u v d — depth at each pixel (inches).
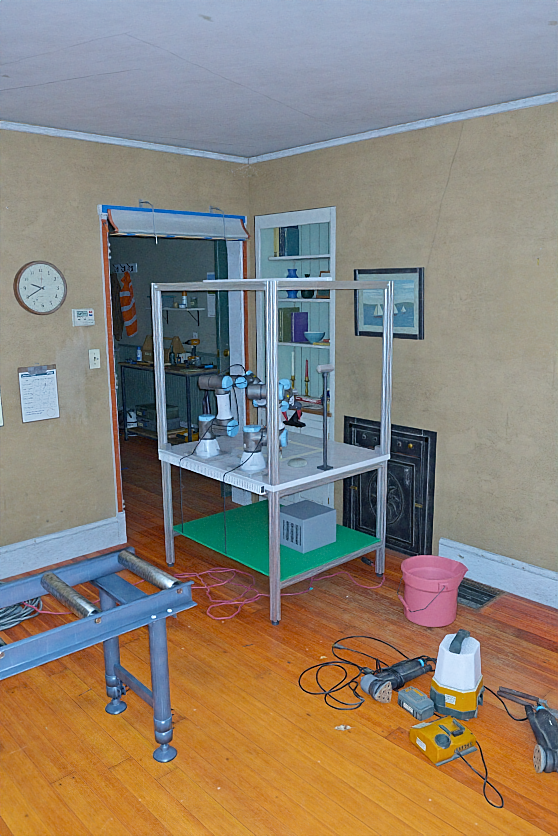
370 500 162.81
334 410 167.64
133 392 307.31
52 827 77.01
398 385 151.79
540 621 124.79
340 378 164.60
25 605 130.97
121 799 81.62
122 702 100.46
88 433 156.15
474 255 133.04
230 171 174.06
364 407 160.21
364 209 151.67
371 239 151.45
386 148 144.78
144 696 91.09
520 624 123.84
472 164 130.38
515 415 131.47
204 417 136.77
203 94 118.30
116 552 97.28
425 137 137.24
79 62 99.75
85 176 146.68
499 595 136.14
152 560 155.40
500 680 106.15
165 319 279.59
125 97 119.22
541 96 117.51
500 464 135.45
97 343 154.56
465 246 134.23
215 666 111.39
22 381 143.14
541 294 123.99
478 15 83.20
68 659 113.52
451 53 97.47
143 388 300.28
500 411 133.78
